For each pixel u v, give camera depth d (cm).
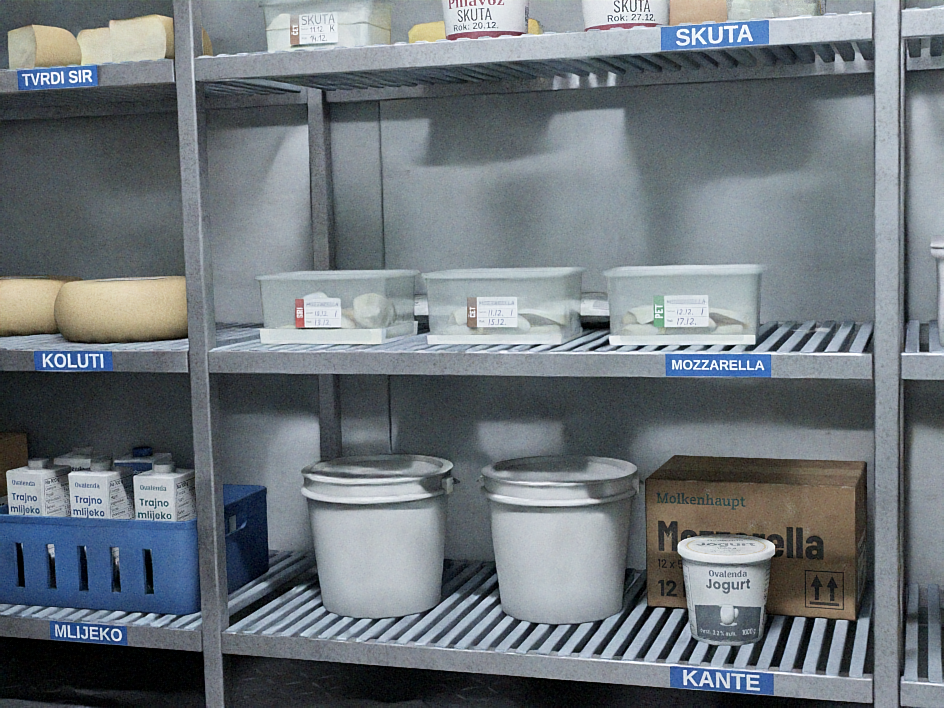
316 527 203.4
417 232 233.9
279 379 244.4
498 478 196.2
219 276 245.9
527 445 231.8
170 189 247.1
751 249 217.5
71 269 254.9
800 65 208.5
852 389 215.0
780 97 213.9
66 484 220.4
